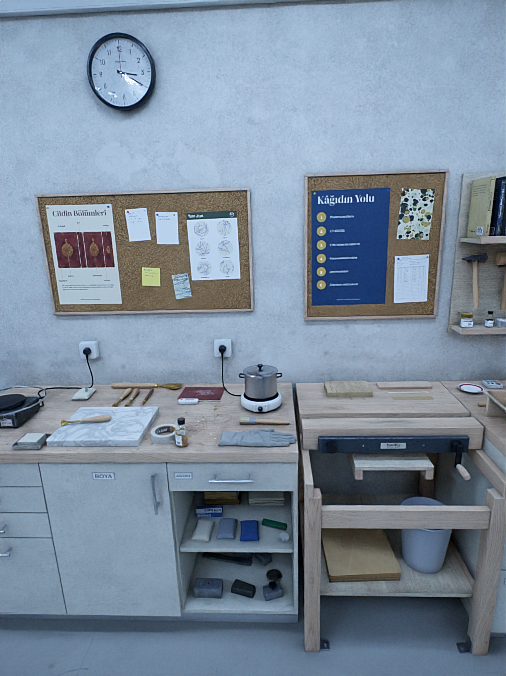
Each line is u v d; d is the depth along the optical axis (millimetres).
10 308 2170
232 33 1799
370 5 1751
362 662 1691
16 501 1675
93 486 1641
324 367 2186
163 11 1787
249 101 1866
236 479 1606
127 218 2012
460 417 1826
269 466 1585
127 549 1716
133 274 2084
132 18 1799
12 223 2053
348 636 1798
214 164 1943
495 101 1826
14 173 1990
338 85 1835
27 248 2083
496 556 1573
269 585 1845
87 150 1949
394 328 2115
